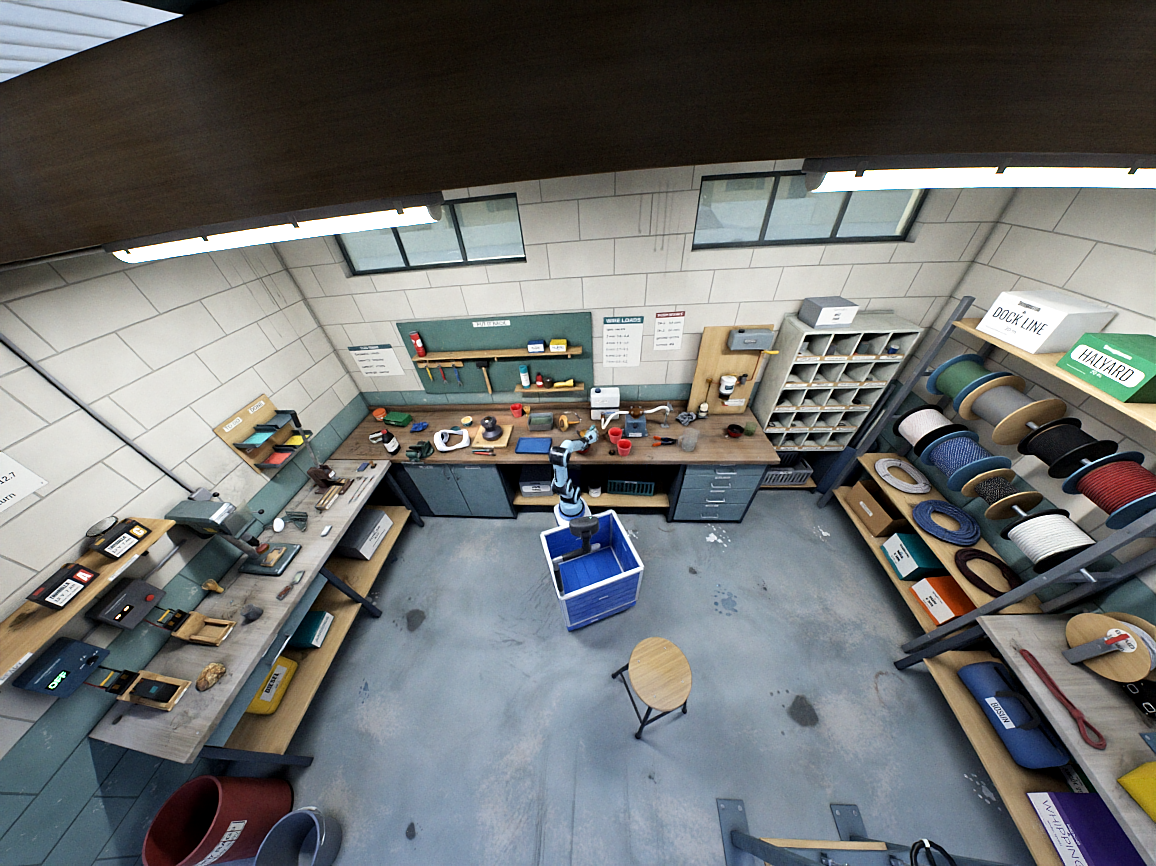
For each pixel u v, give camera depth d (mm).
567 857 1458
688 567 2550
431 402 3006
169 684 1341
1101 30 399
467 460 2468
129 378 1456
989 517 1586
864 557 2458
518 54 503
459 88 536
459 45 500
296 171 635
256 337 2059
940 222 1736
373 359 2732
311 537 2018
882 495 2492
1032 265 1543
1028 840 1144
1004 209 1653
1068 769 1243
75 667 1190
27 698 1106
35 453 1170
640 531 2844
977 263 1817
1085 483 1187
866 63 467
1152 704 1025
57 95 563
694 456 2289
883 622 2097
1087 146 486
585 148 578
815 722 1749
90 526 1318
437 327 2463
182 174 649
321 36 501
